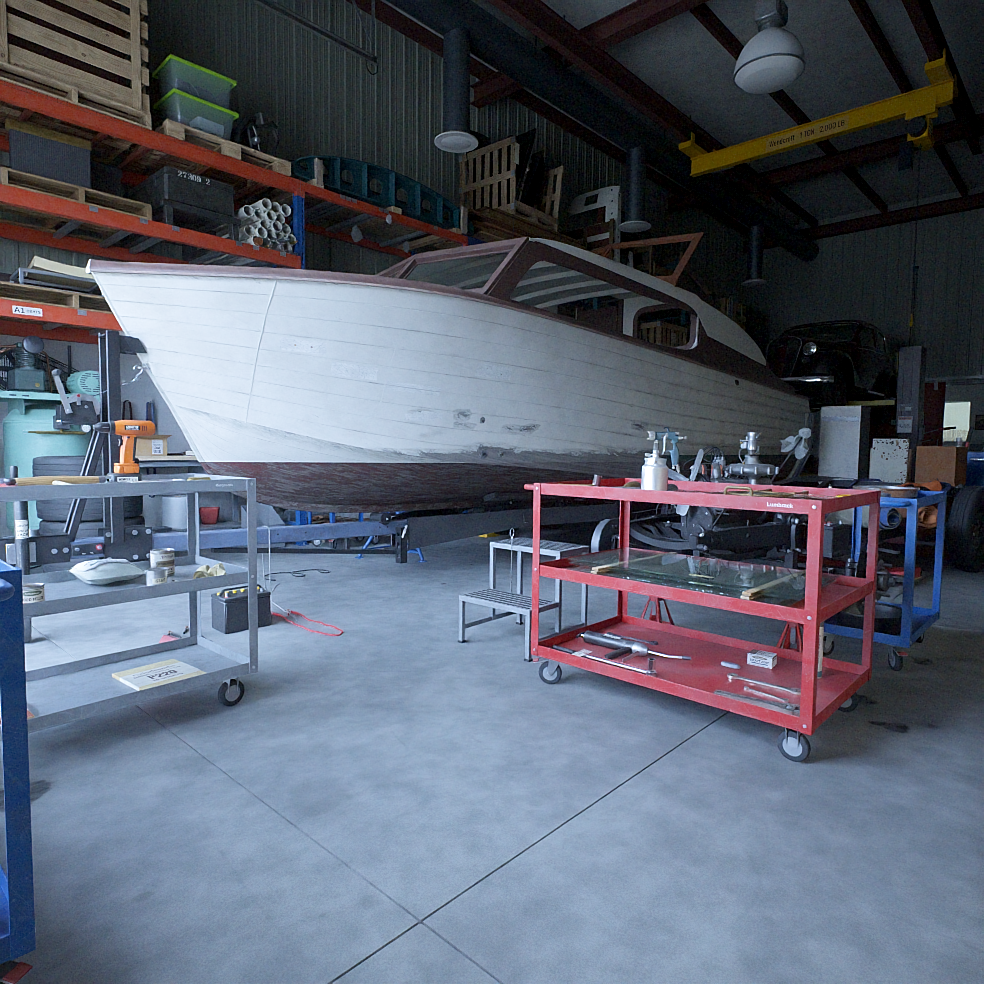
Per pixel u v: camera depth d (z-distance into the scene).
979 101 10.214
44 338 5.751
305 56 7.679
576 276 5.856
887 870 1.599
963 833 1.757
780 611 2.097
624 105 10.456
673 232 14.145
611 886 1.529
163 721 2.401
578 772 2.061
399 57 8.652
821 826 1.782
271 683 2.792
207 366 3.732
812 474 10.019
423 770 2.063
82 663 2.542
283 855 1.630
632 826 1.772
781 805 1.884
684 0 7.314
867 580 2.551
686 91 10.024
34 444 5.186
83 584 2.424
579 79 8.601
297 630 3.583
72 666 2.517
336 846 1.669
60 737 2.263
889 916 1.442
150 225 5.382
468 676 2.903
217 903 1.458
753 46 5.855
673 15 7.570
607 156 12.186
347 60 8.068
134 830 1.728
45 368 5.551
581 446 4.991
